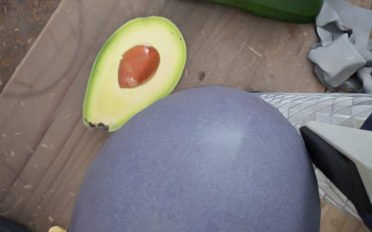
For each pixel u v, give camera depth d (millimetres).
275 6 363
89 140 373
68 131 370
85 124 337
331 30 422
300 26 416
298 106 261
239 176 80
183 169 80
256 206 79
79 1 373
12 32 1149
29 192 362
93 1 376
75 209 93
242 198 79
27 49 1157
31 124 363
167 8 389
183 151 82
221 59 399
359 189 74
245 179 80
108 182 85
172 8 390
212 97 94
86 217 86
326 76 404
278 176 84
